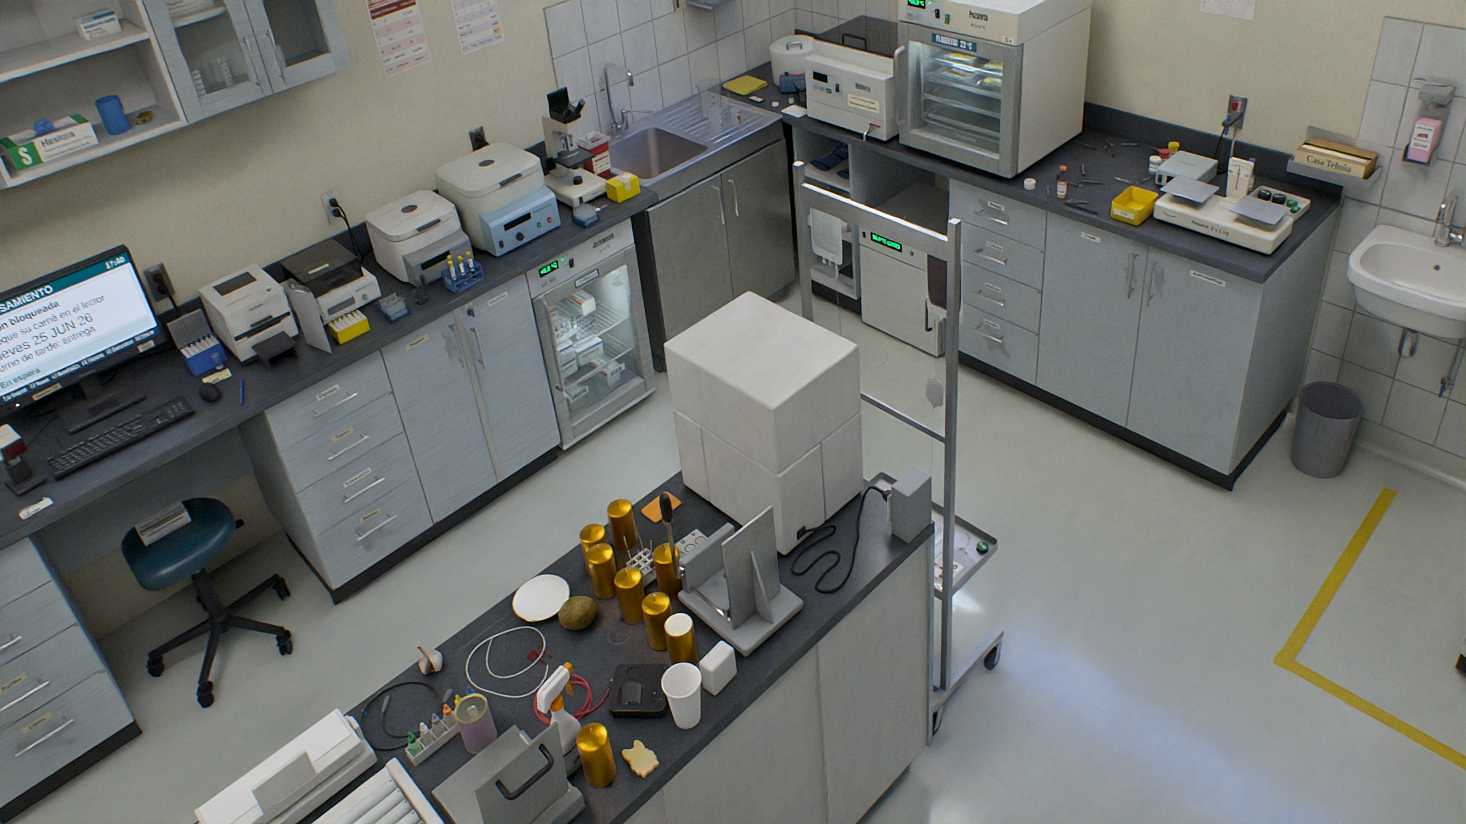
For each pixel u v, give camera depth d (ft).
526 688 7.872
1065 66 13.740
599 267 14.360
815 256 17.921
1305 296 12.974
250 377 11.723
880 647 8.980
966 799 10.264
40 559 10.258
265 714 11.889
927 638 9.586
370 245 14.016
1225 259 11.800
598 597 8.551
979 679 11.389
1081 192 13.401
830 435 8.611
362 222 13.872
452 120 14.368
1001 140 13.477
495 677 7.982
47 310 10.861
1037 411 14.976
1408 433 13.273
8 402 10.871
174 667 12.585
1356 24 11.833
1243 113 13.207
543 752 6.402
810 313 9.926
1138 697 11.007
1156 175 13.279
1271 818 9.797
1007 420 14.877
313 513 12.296
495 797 6.323
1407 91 11.708
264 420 11.638
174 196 12.097
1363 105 12.124
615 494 14.389
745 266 16.804
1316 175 12.369
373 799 6.809
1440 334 11.325
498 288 13.196
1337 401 13.425
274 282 12.062
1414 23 11.383
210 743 11.631
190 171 12.136
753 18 17.787
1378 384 13.309
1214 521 12.929
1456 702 10.590
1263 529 12.743
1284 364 13.259
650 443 15.213
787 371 8.276
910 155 14.748
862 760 9.431
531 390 14.107
